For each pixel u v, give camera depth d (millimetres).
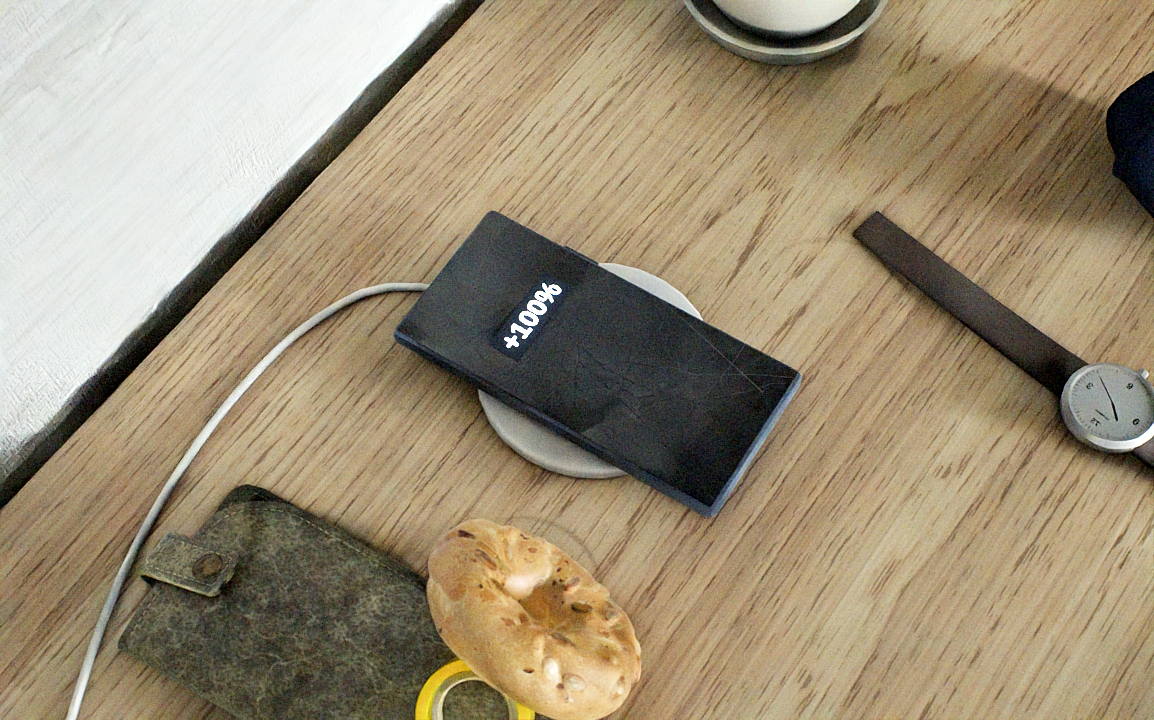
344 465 657
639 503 646
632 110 740
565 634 570
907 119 733
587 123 737
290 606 613
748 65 750
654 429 641
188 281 711
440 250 706
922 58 750
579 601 592
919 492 645
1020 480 646
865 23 740
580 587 598
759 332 682
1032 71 744
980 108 735
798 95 741
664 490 632
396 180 725
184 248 695
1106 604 620
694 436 639
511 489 650
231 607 612
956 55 750
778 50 734
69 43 566
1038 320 681
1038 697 604
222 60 647
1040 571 628
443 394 672
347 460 659
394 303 694
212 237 709
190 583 613
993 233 703
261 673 598
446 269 680
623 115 739
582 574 604
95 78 588
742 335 682
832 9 726
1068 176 716
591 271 677
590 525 642
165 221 672
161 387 677
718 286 693
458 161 729
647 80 748
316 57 704
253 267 704
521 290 674
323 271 703
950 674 609
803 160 724
